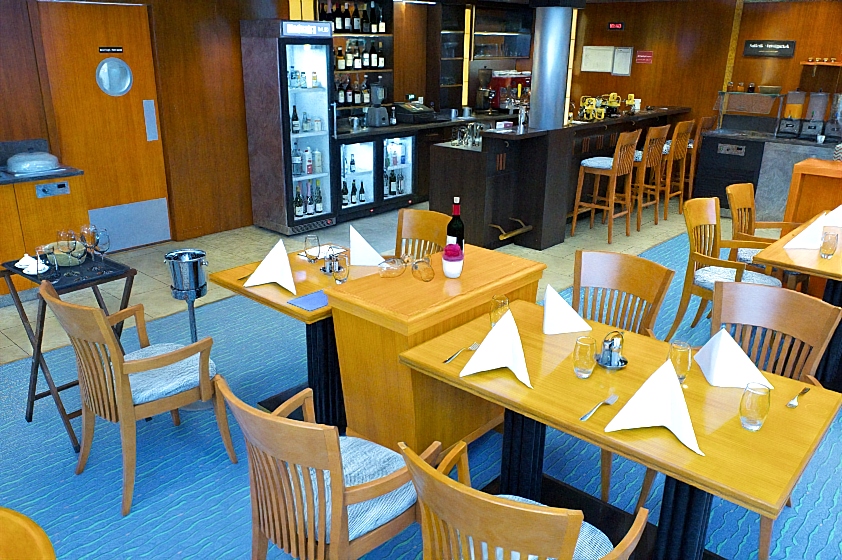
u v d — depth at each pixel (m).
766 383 2.262
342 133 6.863
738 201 4.722
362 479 2.185
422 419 2.738
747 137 7.169
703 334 4.523
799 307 2.660
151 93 5.957
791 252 3.736
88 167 5.709
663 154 7.291
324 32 6.264
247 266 3.389
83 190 4.992
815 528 2.723
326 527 1.982
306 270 3.342
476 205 6.036
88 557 2.521
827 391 2.243
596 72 8.891
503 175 6.075
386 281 2.864
